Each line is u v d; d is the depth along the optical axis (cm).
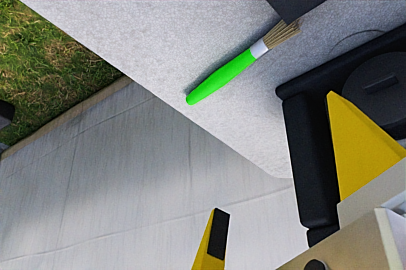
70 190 134.5
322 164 32.1
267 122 42.7
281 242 72.4
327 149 34.7
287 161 52.2
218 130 44.4
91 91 154.3
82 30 29.9
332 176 33.2
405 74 27.3
